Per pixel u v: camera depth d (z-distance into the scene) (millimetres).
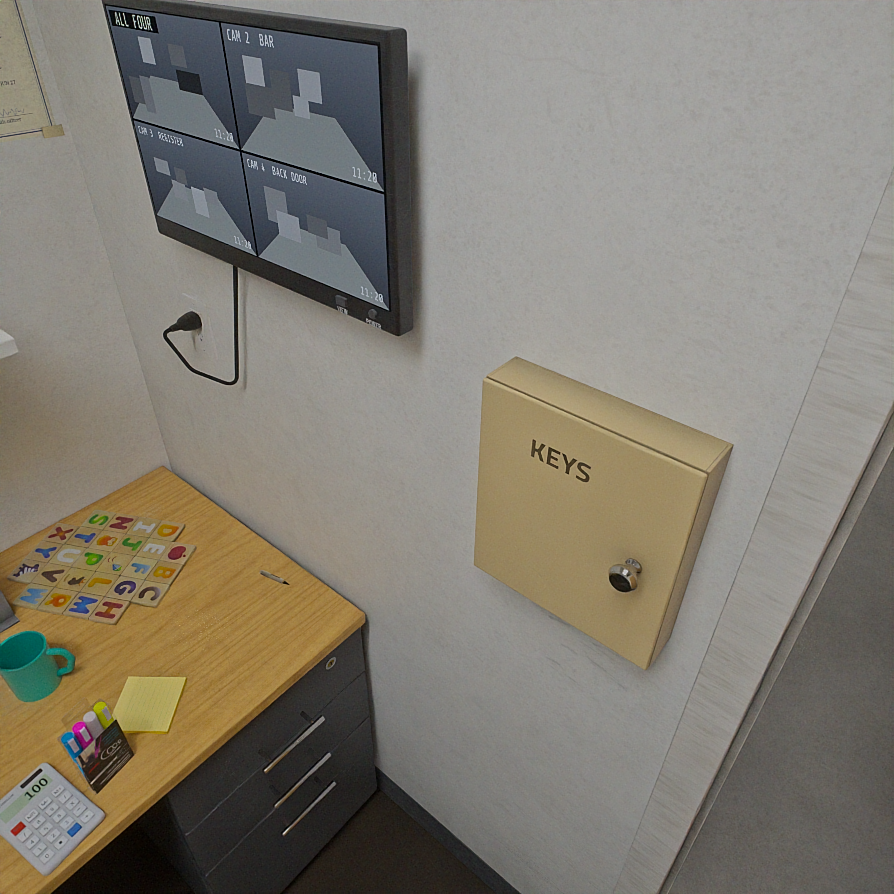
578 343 743
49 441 1461
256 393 1263
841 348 561
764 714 2012
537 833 1357
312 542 1403
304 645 1290
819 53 490
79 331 1416
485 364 848
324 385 1104
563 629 996
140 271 1337
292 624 1327
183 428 1563
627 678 953
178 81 882
